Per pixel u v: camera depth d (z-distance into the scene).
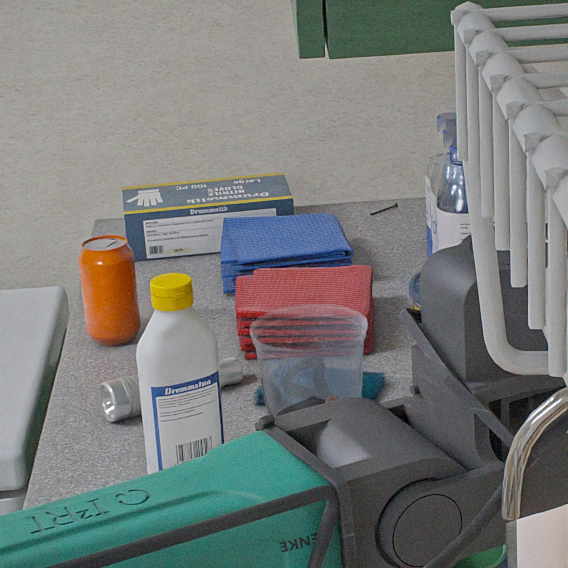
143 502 0.623
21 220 2.402
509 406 0.682
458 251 0.670
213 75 2.330
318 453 0.668
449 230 1.907
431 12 1.074
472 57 0.345
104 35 2.304
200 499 0.625
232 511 0.620
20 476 1.863
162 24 2.301
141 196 2.259
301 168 2.385
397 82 2.342
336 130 2.366
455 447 0.675
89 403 1.809
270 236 2.127
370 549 0.643
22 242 2.414
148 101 2.341
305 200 2.404
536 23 1.079
